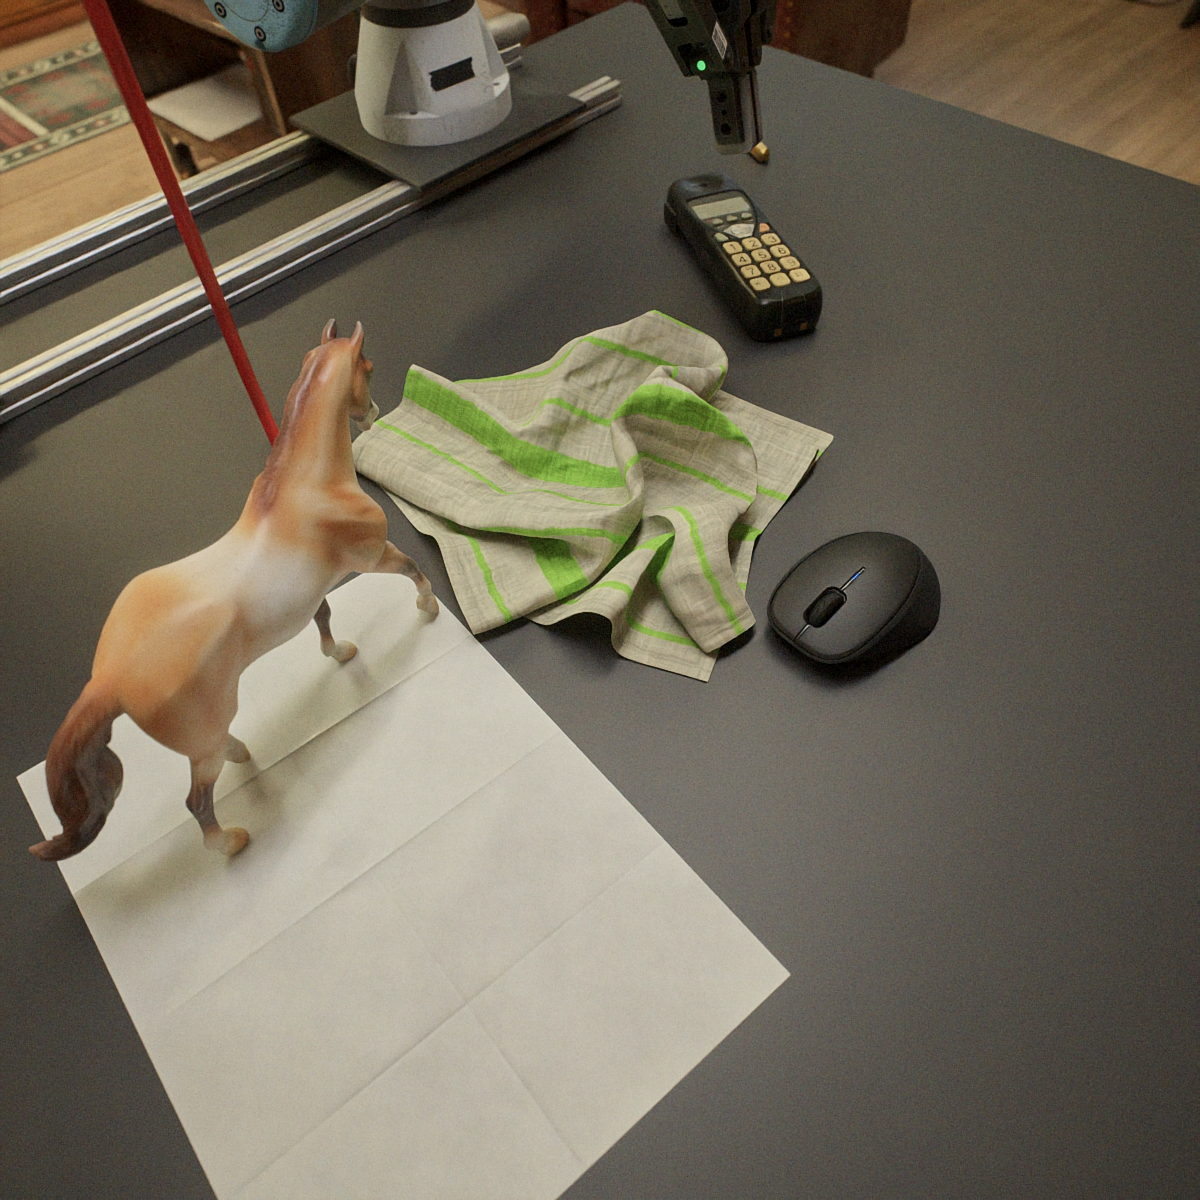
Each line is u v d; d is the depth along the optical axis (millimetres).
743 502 506
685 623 471
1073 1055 354
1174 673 456
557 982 378
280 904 403
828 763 434
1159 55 2845
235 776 443
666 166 783
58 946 396
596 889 401
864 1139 340
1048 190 735
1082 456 551
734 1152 339
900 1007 367
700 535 472
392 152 763
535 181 777
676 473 540
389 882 407
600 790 430
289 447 377
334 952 389
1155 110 2633
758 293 613
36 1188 341
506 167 794
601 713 456
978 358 611
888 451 561
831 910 392
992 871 399
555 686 467
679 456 531
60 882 414
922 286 663
